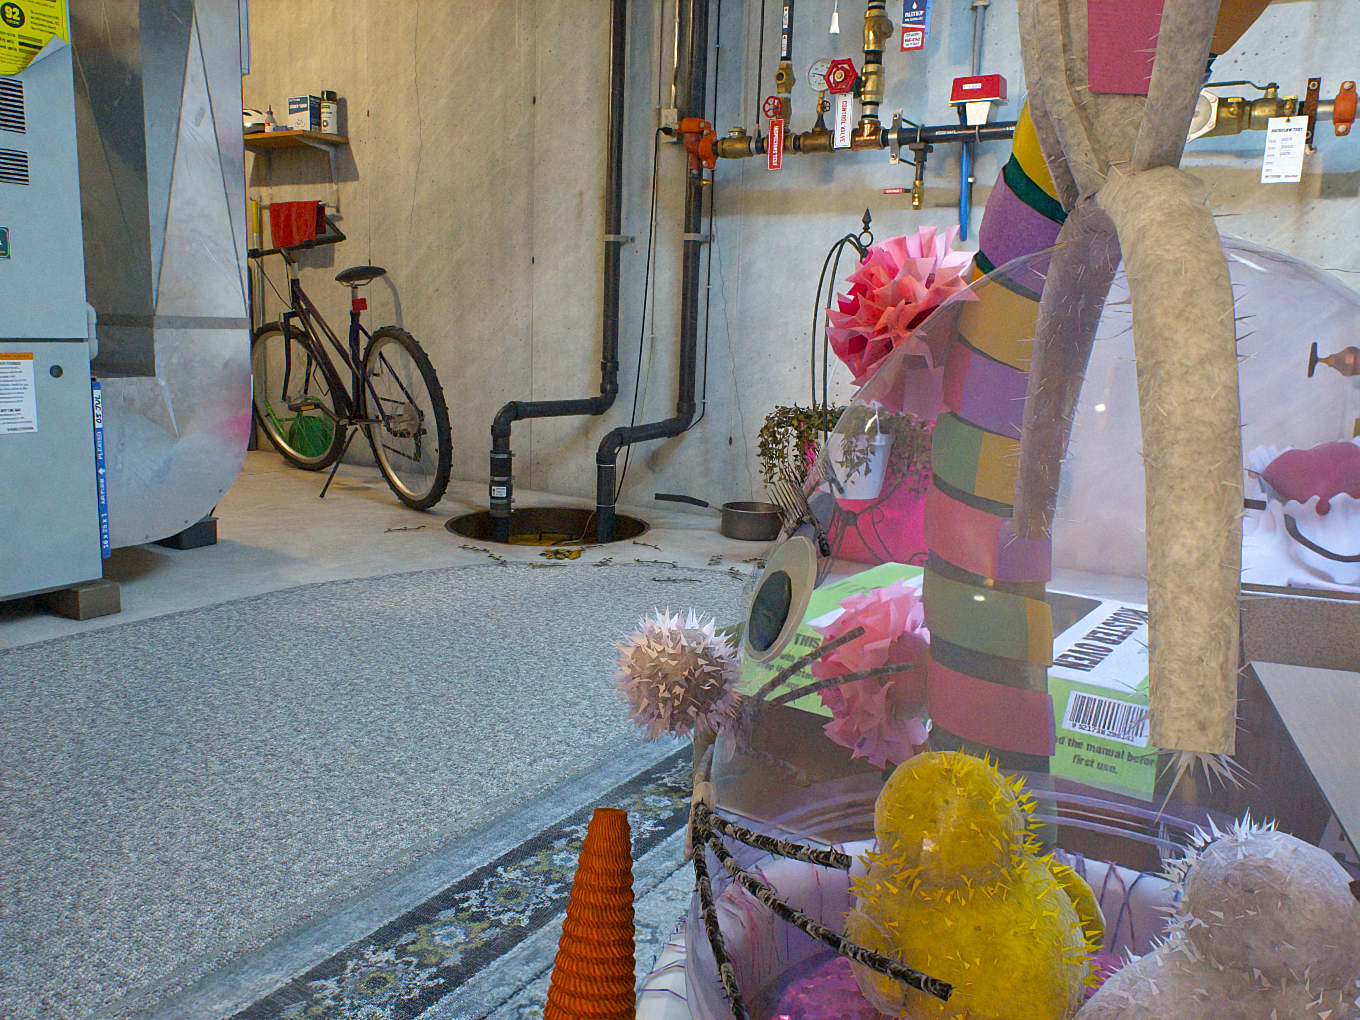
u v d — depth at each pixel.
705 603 2.682
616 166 3.833
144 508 2.538
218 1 2.539
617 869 0.323
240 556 3.013
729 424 3.800
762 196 3.619
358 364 3.815
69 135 2.226
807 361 3.608
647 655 0.351
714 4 3.624
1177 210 0.251
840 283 3.509
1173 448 0.223
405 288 4.564
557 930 1.234
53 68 2.184
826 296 3.541
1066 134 0.296
